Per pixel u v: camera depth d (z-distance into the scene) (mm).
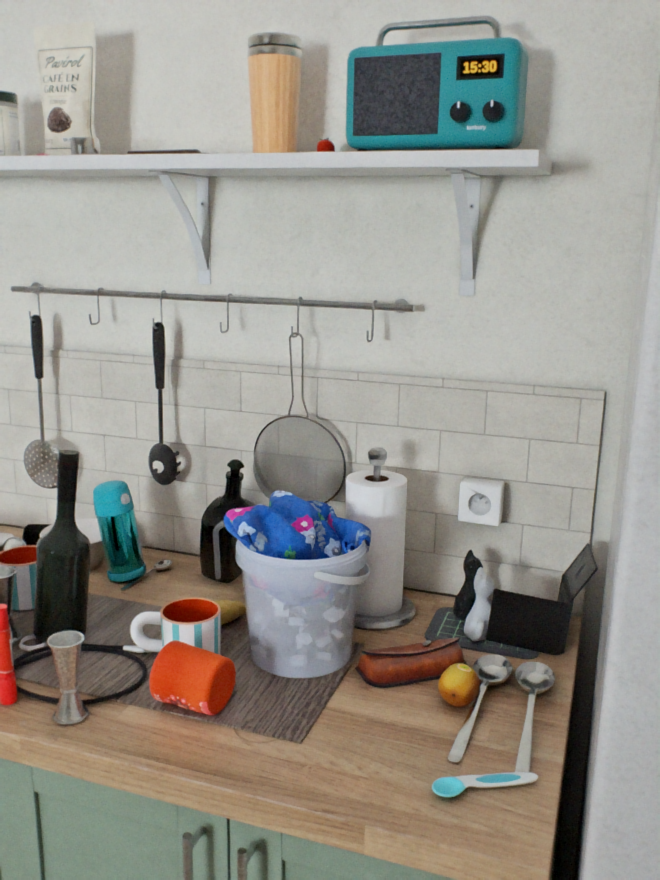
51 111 1408
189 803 1002
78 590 1287
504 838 908
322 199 1422
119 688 1180
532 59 1264
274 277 1483
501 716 1134
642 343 655
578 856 1129
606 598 1035
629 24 1211
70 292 1584
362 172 1296
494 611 1307
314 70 1376
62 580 1268
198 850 1068
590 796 773
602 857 761
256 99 1295
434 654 1232
